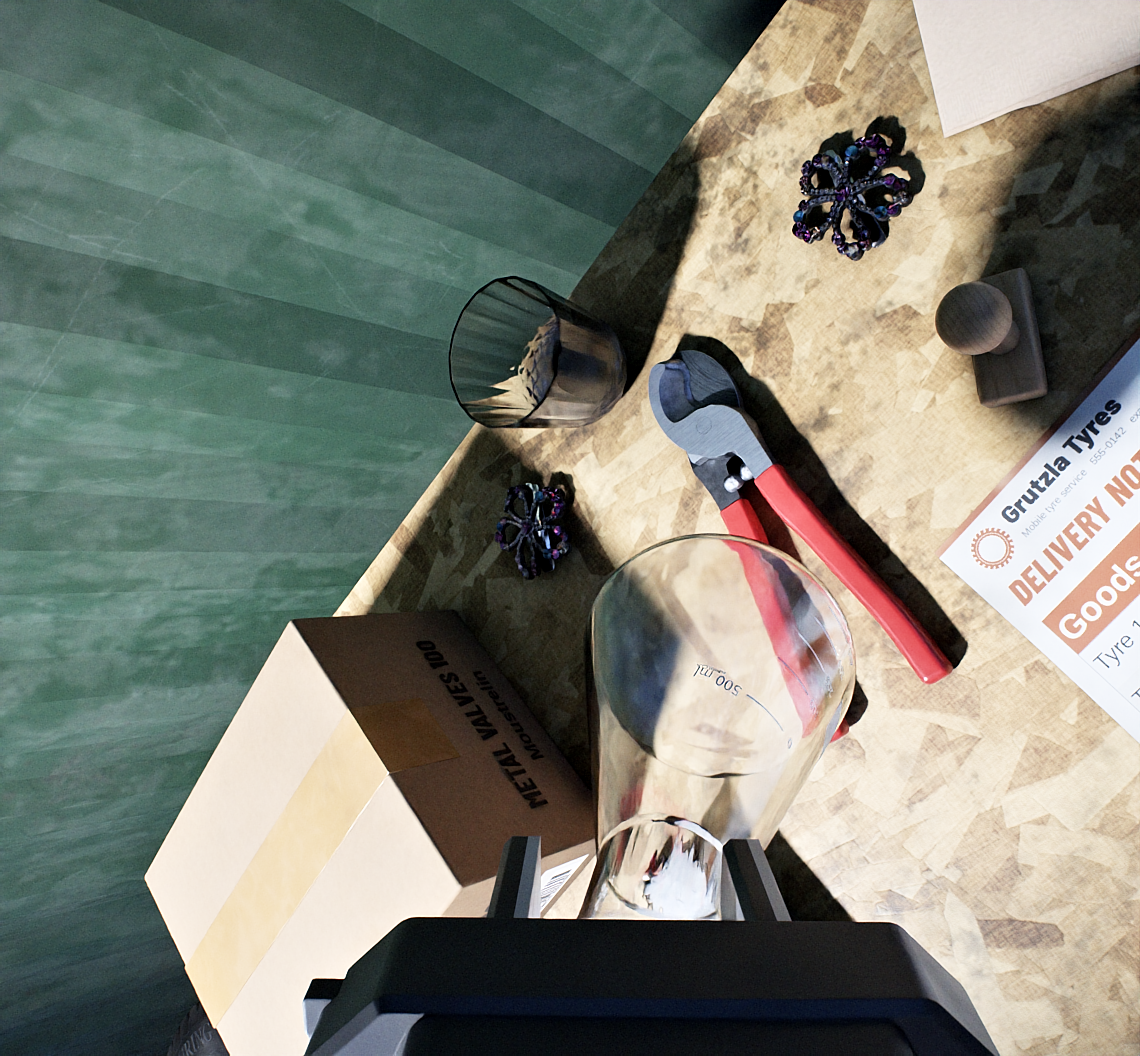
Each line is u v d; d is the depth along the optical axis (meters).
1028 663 0.472
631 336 0.621
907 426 0.511
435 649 0.657
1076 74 0.457
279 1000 0.598
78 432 0.682
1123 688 0.445
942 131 0.504
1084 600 0.456
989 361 0.471
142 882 1.275
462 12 0.605
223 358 0.693
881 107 0.525
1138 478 0.444
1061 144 0.468
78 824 1.071
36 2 0.457
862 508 0.525
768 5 0.723
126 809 1.105
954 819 0.491
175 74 0.524
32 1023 1.469
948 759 0.494
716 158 0.587
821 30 0.547
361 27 0.574
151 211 0.591
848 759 0.526
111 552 0.778
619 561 0.622
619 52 0.693
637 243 0.620
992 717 0.482
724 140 0.584
